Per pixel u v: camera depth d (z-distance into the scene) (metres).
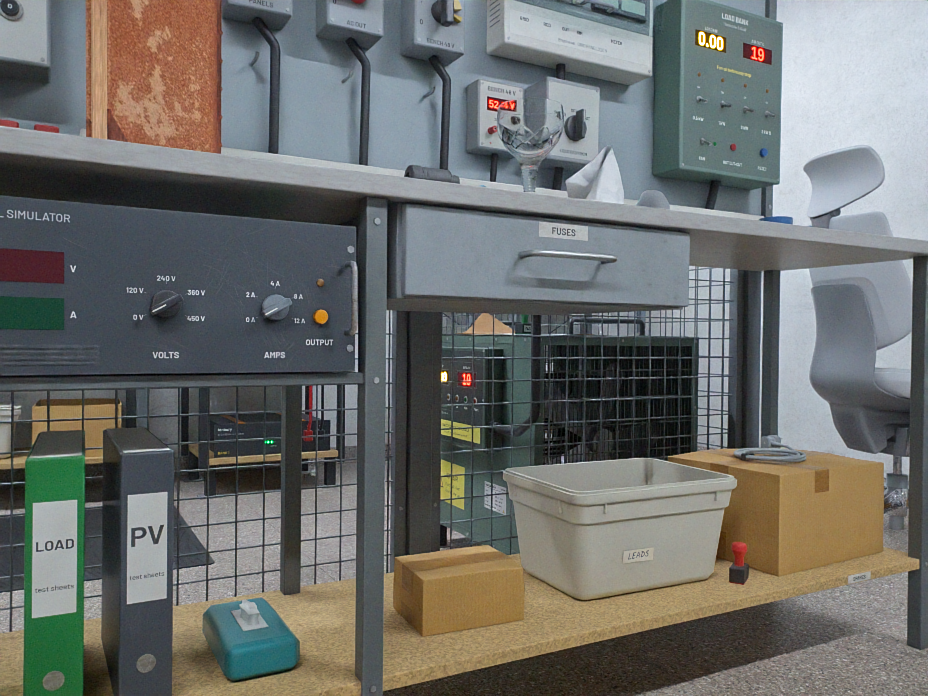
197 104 1.074
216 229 0.897
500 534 1.964
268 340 0.929
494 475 1.991
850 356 2.429
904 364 3.108
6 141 0.784
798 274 3.546
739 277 1.998
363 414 0.999
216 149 1.120
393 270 1.039
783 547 1.479
